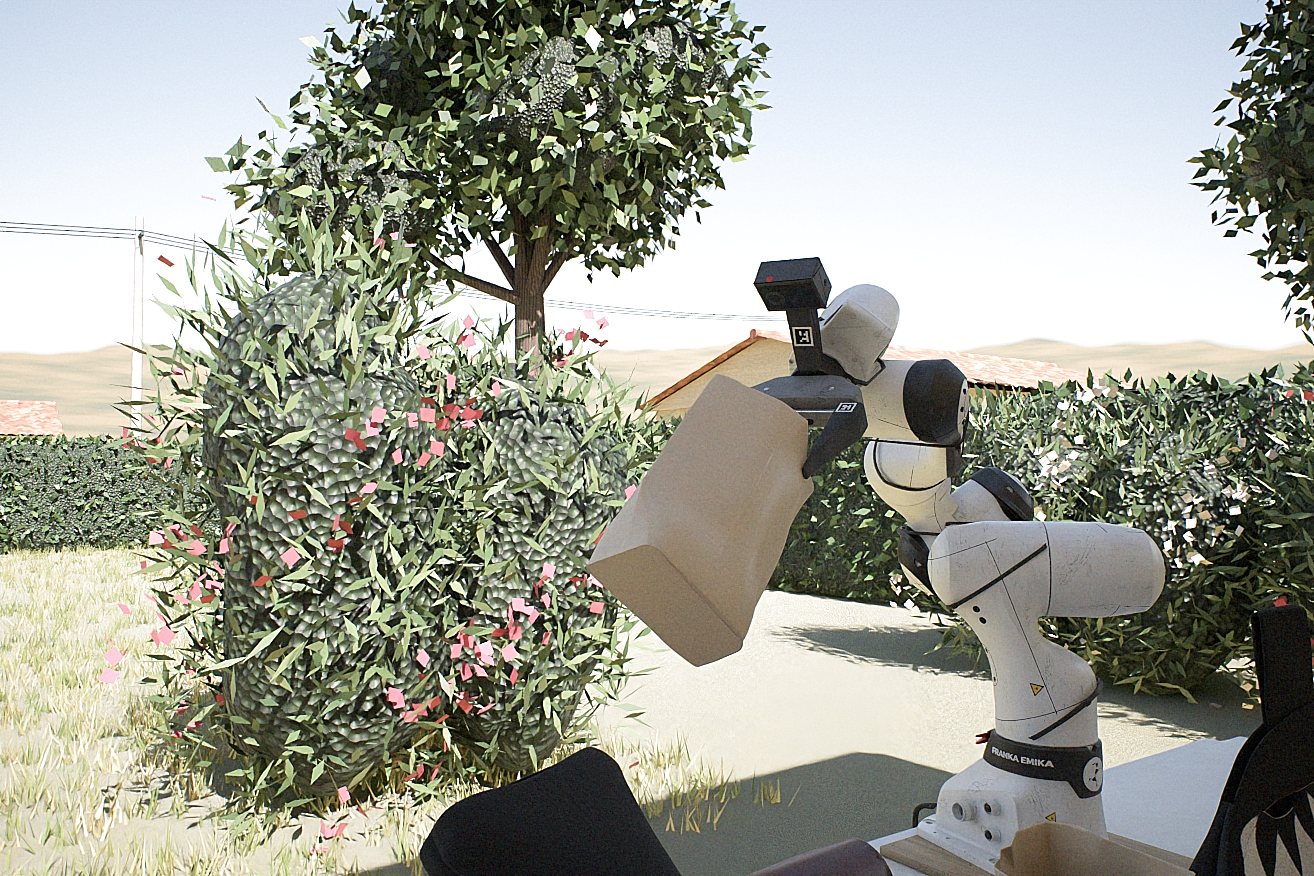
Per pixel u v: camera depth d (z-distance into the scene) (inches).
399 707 135.46
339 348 131.26
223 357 122.46
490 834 31.94
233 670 123.85
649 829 36.30
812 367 40.55
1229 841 29.90
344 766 137.15
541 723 148.51
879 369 44.92
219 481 137.49
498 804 33.04
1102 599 42.13
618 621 157.01
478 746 156.82
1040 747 42.14
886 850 44.95
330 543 126.90
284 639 131.74
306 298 137.77
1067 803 41.79
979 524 44.56
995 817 43.31
